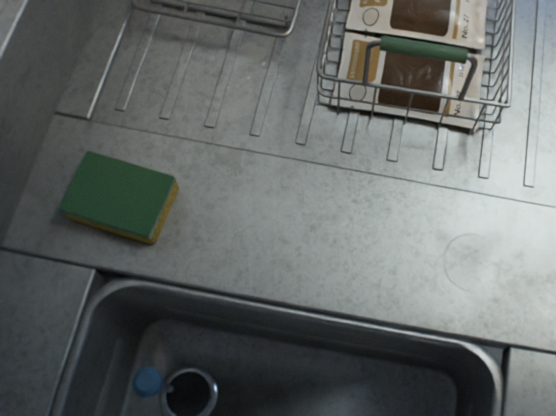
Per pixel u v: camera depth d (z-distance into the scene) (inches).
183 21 30.20
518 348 25.14
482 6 31.43
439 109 28.72
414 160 28.30
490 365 24.78
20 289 24.48
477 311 25.57
